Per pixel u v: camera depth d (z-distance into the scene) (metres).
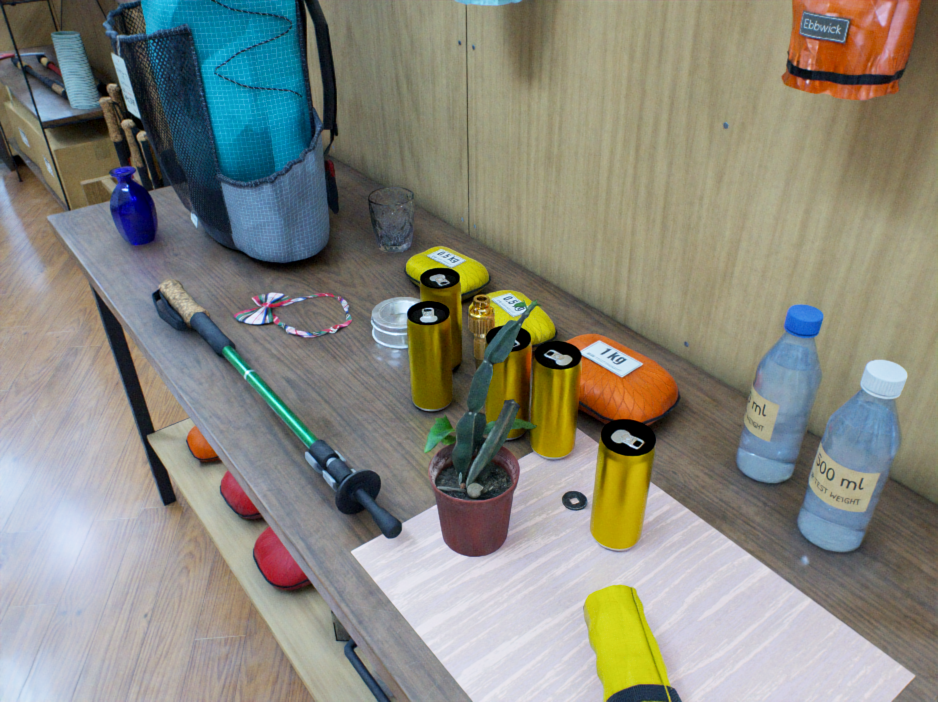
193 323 1.112
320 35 1.228
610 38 0.979
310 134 1.260
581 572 0.769
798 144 0.826
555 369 0.825
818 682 0.670
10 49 3.436
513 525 0.820
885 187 0.769
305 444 0.894
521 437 0.937
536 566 0.776
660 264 1.047
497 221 1.311
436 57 1.286
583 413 0.973
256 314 1.160
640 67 0.957
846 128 0.779
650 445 0.728
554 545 0.797
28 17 3.424
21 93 2.783
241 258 1.325
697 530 0.812
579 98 1.058
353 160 1.651
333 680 1.251
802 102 0.807
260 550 1.400
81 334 2.498
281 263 1.309
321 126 1.188
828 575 0.764
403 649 0.702
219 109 1.170
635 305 1.114
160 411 2.170
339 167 1.661
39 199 3.383
